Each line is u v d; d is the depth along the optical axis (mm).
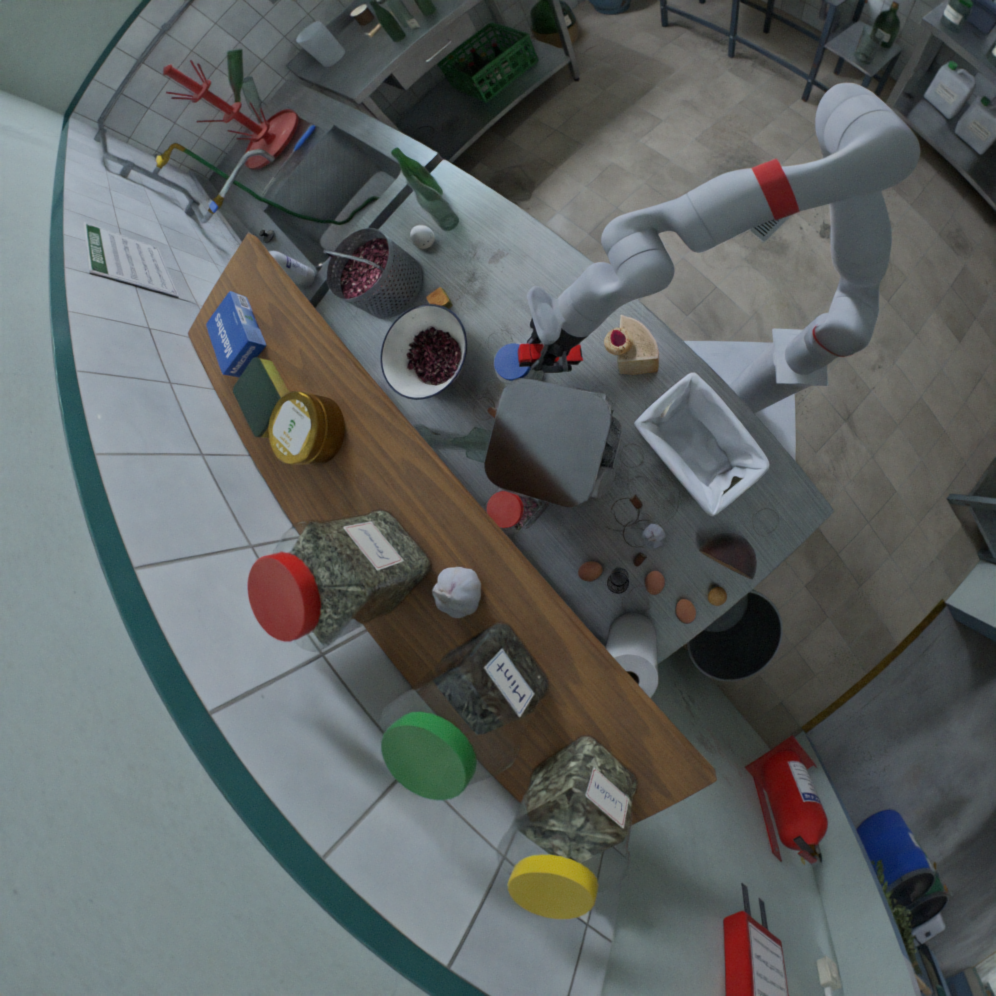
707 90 1445
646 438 760
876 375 1334
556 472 644
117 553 286
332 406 464
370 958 189
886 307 1285
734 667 1313
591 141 1678
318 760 309
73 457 294
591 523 942
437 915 251
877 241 352
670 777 368
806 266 1406
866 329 527
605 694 390
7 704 138
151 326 528
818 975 379
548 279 946
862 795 1331
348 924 200
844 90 216
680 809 657
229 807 224
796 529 788
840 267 436
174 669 265
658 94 1534
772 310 1481
